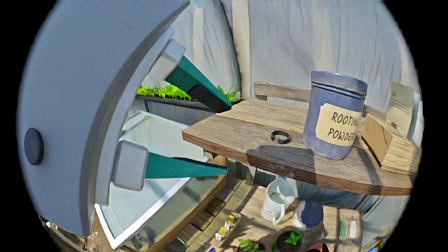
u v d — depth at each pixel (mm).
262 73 509
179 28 511
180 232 339
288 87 332
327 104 106
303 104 617
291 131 189
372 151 94
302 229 295
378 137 80
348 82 78
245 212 435
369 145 104
